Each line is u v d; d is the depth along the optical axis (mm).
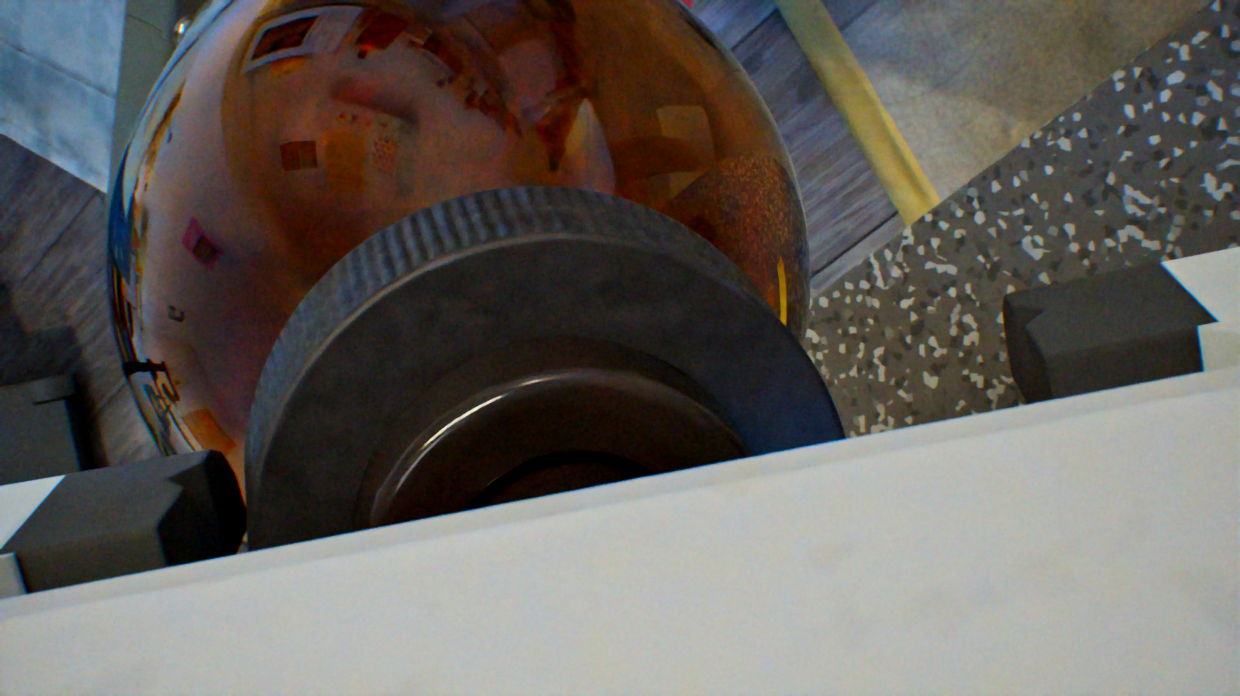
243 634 67
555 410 111
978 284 452
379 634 65
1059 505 64
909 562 62
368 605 68
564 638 62
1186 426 68
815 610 60
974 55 1487
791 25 1589
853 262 1590
